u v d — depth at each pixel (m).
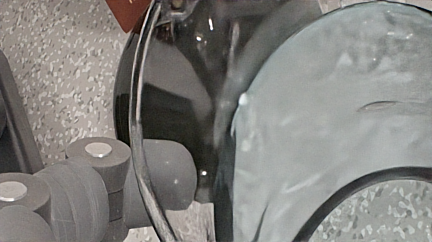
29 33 0.487
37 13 0.491
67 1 0.482
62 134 0.446
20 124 0.422
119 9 0.433
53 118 0.453
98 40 0.459
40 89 0.466
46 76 0.467
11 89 0.442
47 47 0.475
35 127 0.457
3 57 0.463
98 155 0.199
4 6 0.508
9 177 0.181
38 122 0.457
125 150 0.204
